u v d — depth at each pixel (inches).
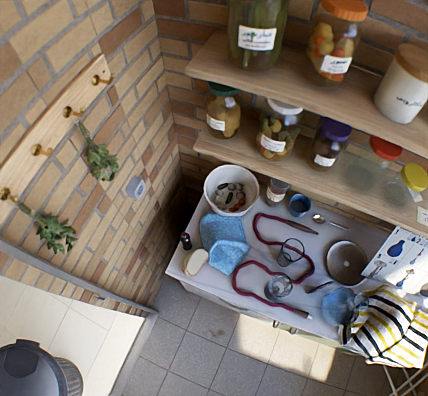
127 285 50.44
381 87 20.05
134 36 26.24
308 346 66.38
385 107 20.28
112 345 67.55
